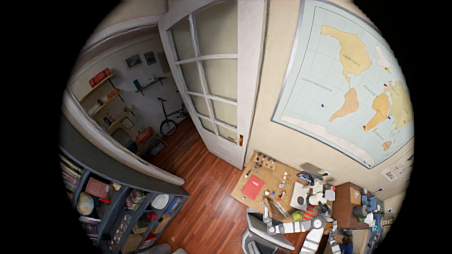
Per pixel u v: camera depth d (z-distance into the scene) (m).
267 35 0.259
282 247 0.341
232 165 1.653
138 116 1.360
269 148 0.871
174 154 1.779
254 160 0.912
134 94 1.108
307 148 0.602
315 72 0.268
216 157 1.762
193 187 1.363
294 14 0.133
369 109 0.168
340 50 0.134
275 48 0.291
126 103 1.021
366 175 0.321
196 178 1.471
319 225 0.224
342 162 0.459
